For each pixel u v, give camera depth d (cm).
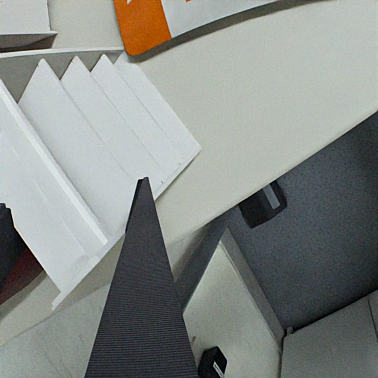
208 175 17.2
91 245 8.2
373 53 13.0
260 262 99.4
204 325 68.8
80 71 12.8
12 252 9.3
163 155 15.2
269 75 14.9
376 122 77.9
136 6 14.8
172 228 18.7
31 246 9.6
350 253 89.7
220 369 58.0
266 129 15.6
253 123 15.7
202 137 16.7
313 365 78.9
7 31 13.8
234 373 70.1
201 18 14.2
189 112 16.6
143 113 14.9
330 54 13.7
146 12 14.7
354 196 85.0
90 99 13.0
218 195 17.3
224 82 15.6
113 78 14.9
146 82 16.6
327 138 14.8
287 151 15.6
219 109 16.1
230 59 15.2
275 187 88.3
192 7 14.0
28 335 36.2
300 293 98.2
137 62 16.6
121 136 13.1
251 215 91.7
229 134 16.3
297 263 95.8
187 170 17.5
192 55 15.7
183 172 17.6
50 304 24.2
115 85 15.0
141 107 14.9
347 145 82.1
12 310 26.4
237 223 98.2
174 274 67.8
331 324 86.9
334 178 85.6
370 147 80.1
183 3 14.0
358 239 87.8
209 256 60.9
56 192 8.3
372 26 12.7
